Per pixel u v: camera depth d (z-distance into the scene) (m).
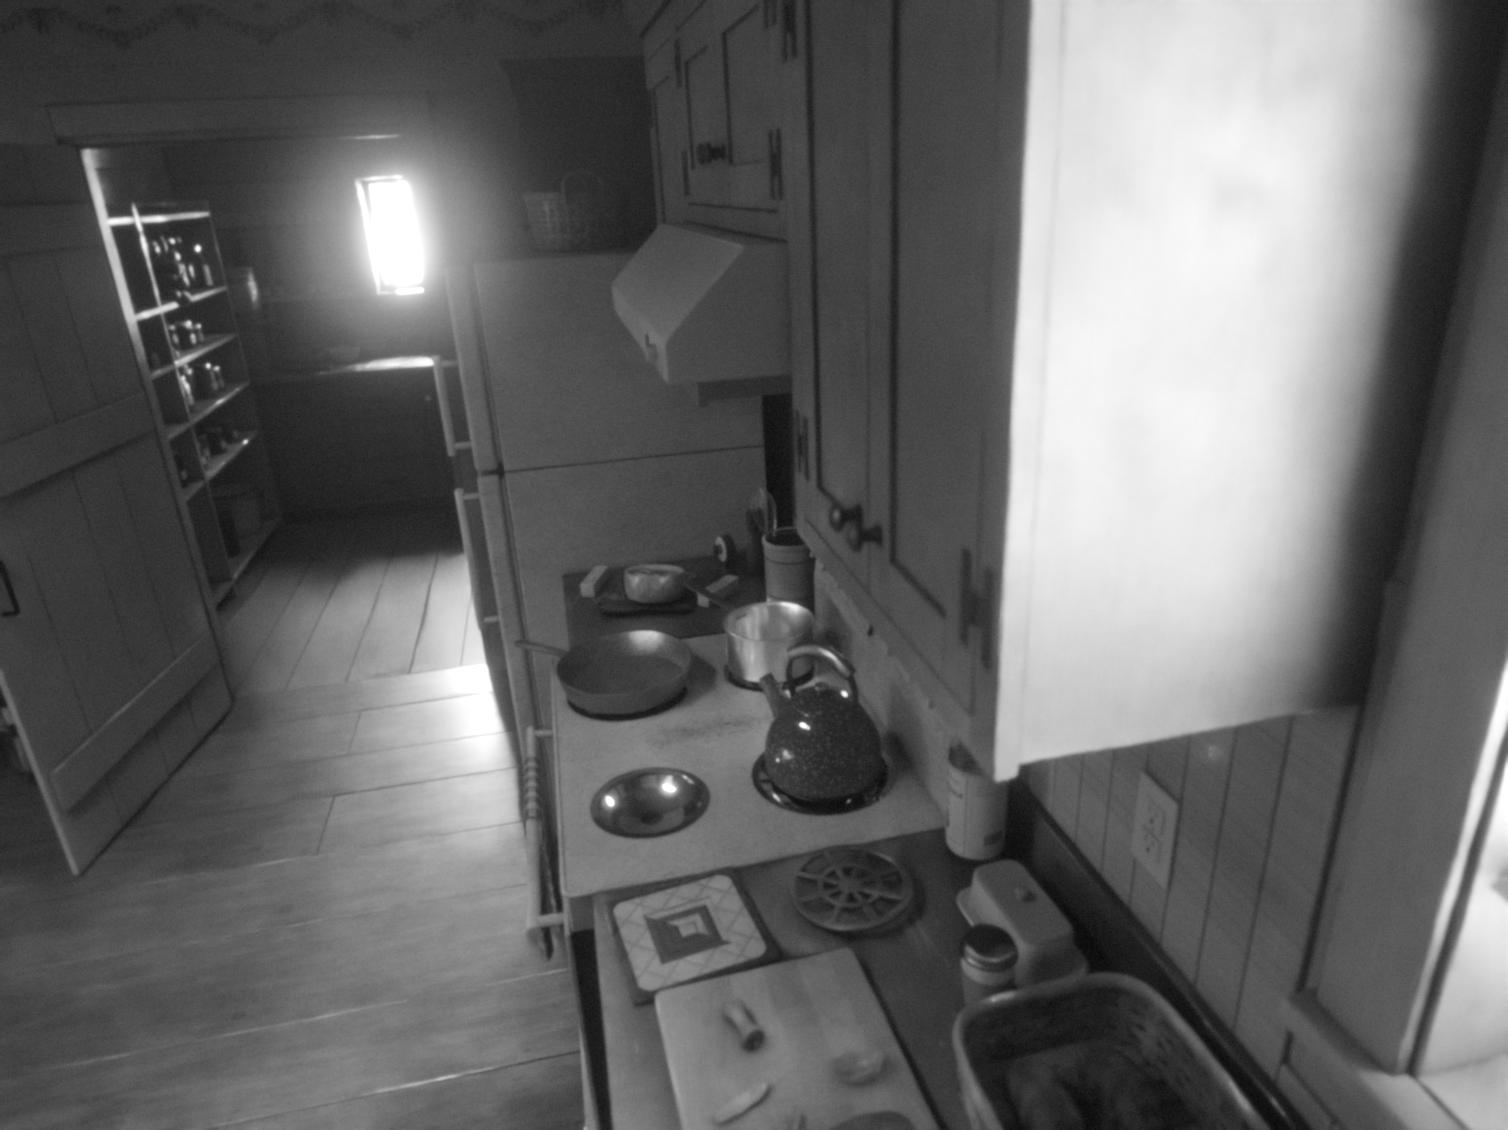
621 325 2.297
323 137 3.210
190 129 3.070
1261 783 0.891
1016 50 0.548
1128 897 1.148
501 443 2.335
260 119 3.103
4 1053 2.264
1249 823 0.914
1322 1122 0.864
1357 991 0.792
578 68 2.782
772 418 2.767
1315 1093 0.883
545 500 2.407
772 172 1.105
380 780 3.265
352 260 5.882
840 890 1.305
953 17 0.636
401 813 3.086
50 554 2.806
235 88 3.074
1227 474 0.662
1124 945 1.143
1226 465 0.659
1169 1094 1.018
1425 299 0.647
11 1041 2.296
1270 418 0.654
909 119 0.729
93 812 2.923
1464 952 0.720
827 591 2.015
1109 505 0.650
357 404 5.683
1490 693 0.642
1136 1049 1.072
